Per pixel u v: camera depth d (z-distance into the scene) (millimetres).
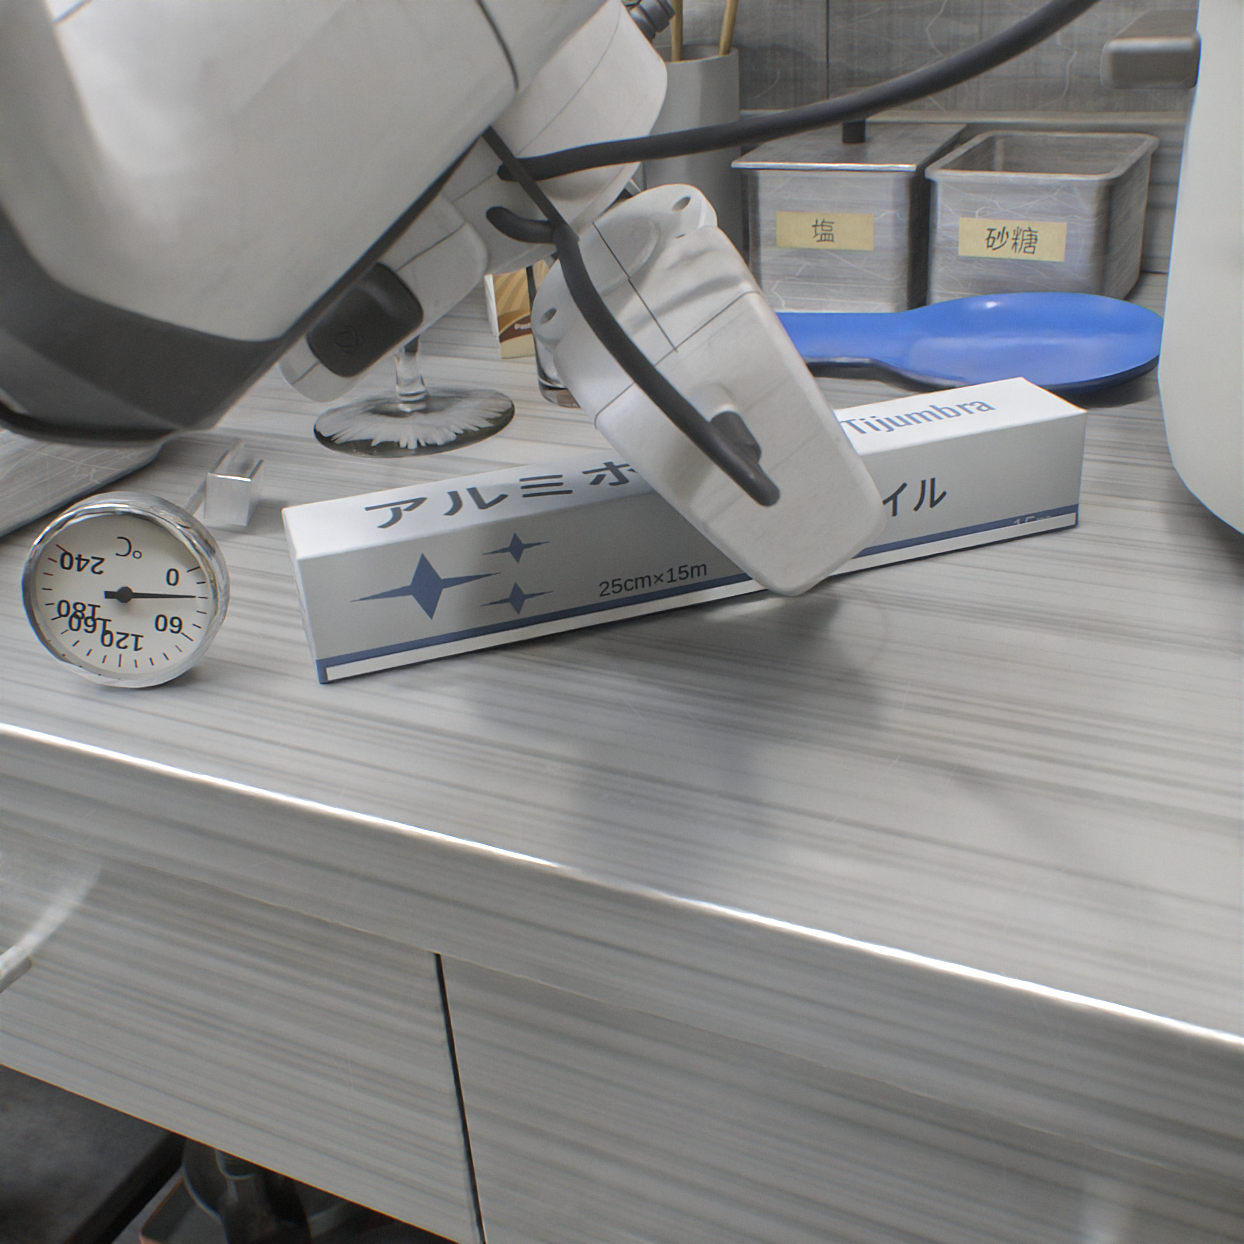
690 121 752
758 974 329
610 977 351
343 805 373
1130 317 633
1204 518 493
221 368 259
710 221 402
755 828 352
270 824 384
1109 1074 297
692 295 358
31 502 549
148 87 224
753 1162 371
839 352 656
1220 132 411
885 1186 353
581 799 368
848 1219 364
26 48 149
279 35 229
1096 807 351
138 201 222
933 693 403
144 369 243
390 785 379
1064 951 307
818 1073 346
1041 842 340
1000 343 650
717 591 457
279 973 426
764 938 323
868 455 455
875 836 347
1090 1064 298
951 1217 348
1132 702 392
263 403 669
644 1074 374
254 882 398
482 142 344
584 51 348
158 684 436
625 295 380
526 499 438
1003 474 475
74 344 226
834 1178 360
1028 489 481
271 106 233
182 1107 486
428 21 241
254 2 226
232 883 403
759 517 357
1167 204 749
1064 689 401
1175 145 735
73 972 478
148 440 263
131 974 463
